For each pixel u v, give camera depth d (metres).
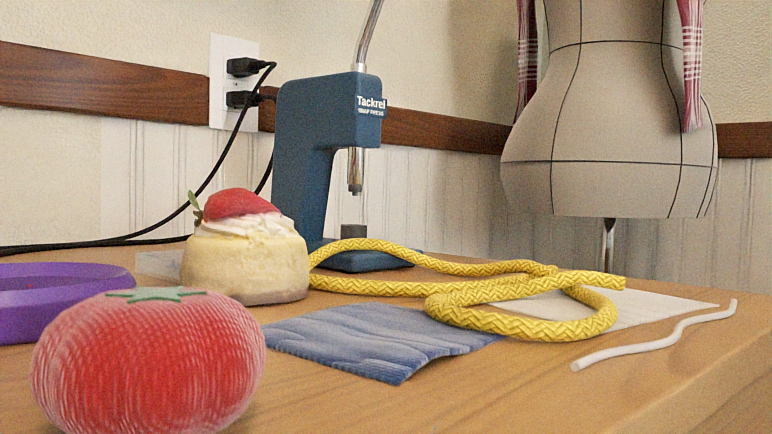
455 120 1.085
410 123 0.999
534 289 0.400
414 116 1.005
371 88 0.538
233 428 0.185
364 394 0.218
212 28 0.745
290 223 0.395
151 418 0.154
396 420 0.195
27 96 0.594
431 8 1.038
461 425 0.193
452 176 1.109
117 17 0.663
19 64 0.588
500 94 1.204
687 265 1.119
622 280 0.410
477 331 0.306
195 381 0.159
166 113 0.697
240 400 0.171
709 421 0.315
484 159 1.178
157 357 0.155
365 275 0.498
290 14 0.827
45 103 0.606
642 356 0.281
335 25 0.886
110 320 0.161
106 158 0.663
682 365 0.268
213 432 0.172
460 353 0.268
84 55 0.631
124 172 0.678
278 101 0.602
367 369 0.239
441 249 1.098
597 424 0.198
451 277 0.502
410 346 0.258
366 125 0.536
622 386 0.237
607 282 0.409
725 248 1.077
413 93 1.018
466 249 1.154
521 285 0.399
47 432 0.179
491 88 1.181
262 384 0.226
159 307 0.168
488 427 0.192
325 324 0.307
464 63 1.114
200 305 0.173
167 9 0.703
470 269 0.499
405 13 0.992
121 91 0.659
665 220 1.144
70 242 0.623
